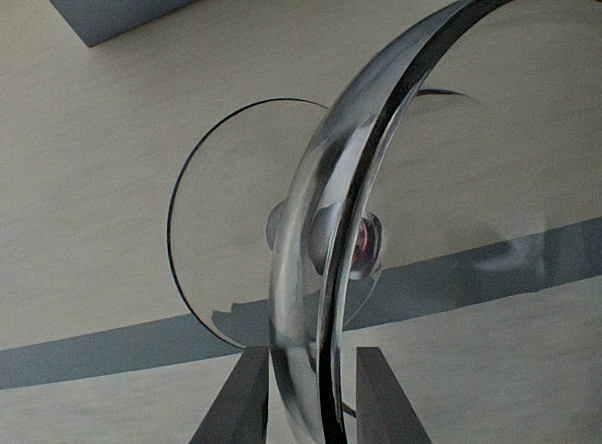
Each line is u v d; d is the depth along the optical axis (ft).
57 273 1.226
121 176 1.306
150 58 1.525
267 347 0.446
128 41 1.630
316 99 1.170
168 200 1.196
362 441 0.373
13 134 1.641
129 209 1.233
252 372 0.365
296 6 1.374
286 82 1.237
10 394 1.098
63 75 1.695
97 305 1.124
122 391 0.989
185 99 1.357
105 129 1.436
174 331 1.011
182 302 1.038
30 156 1.530
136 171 1.292
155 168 1.268
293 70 1.249
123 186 1.283
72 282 1.190
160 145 1.304
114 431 0.950
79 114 1.530
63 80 1.678
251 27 1.403
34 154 1.526
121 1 1.559
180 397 0.934
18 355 1.146
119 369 1.017
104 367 1.034
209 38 1.455
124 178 1.297
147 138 1.339
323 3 1.336
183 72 1.421
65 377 1.060
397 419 0.268
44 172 1.456
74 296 1.166
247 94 1.270
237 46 1.384
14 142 1.612
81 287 1.171
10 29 2.114
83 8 1.576
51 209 1.358
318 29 1.290
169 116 1.348
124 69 1.553
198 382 0.936
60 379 1.063
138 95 1.453
